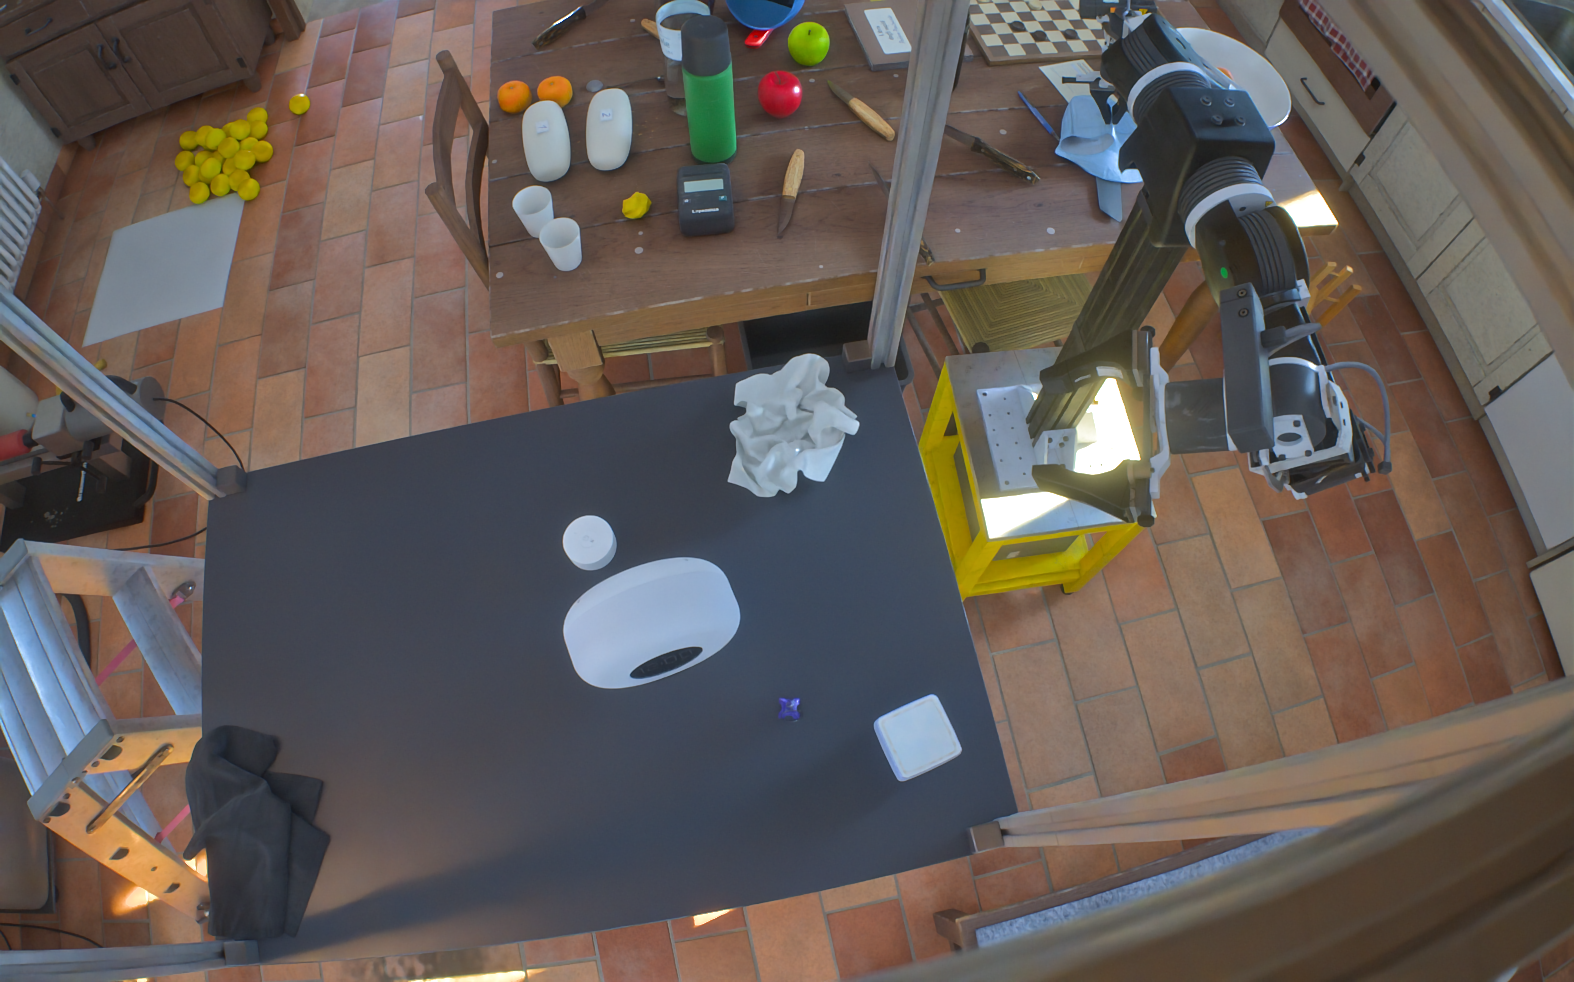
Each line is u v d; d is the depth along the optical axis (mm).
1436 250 2060
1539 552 1941
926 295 1796
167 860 1253
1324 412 609
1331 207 2406
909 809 845
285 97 2509
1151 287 1054
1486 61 174
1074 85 1479
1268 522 1969
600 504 967
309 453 1981
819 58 1445
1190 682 1812
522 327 1236
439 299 2165
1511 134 167
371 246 2237
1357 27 210
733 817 838
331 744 848
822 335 2080
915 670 902
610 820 833
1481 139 184
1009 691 1801
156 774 1651
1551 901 96
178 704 1215
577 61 1476
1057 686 1806
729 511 967
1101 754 1749
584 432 1002
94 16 1979
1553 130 167
